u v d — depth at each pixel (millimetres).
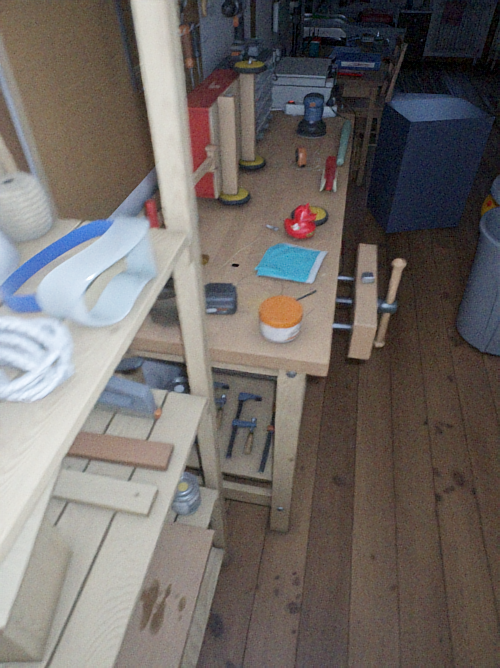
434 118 2511
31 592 528
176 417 827
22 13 686
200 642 1173
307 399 1935
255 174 1554
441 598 1363
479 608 1343
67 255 577
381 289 2513
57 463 368
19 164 753
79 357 441
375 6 6244
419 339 2210
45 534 565
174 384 1564
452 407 1900
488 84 5677
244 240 1231
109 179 1009
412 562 1440
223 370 1744
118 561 641
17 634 496
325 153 1693
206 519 1050
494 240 1816
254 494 1411
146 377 1455
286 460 1211
